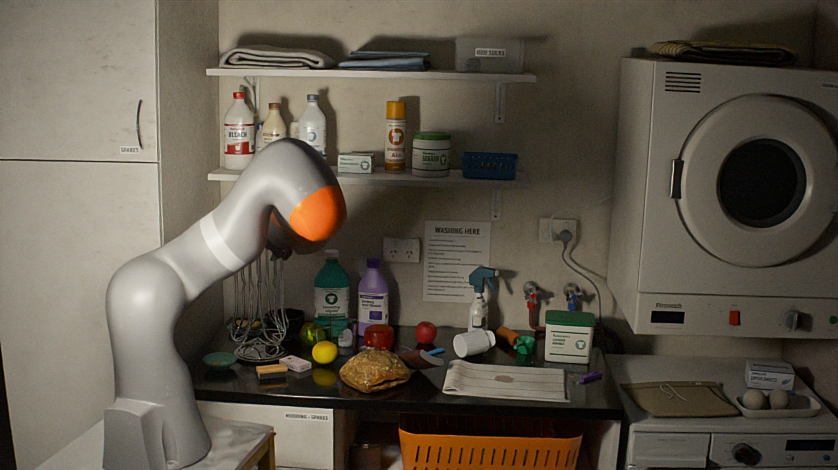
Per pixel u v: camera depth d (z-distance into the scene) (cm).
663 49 228.0
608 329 274.5
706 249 220.3
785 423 221.2
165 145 221.0
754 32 254.7
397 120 254.2
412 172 256.4
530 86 262.6
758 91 210.0
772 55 223.8
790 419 223.6
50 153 217.2
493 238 273.6
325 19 261.8
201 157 252.9
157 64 212.6
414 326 280.2
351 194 273.2
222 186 275.1
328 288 264.1
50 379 231.4
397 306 280.3
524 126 265.4
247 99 268.5
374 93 265.9
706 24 255.2
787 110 206.8
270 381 232.0
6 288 226.3
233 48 244.2
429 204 272.4
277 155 169.0
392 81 264.8
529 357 254.9
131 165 216.6
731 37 255.5
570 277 274.9
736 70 209.2
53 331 228.1
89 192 218.9
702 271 220.9
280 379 233.6
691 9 254.5
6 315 228.1
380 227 275.0
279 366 235.0
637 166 229.7
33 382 232.0
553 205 270.2
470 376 237.9
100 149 216.2
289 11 261.8
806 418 224.1
